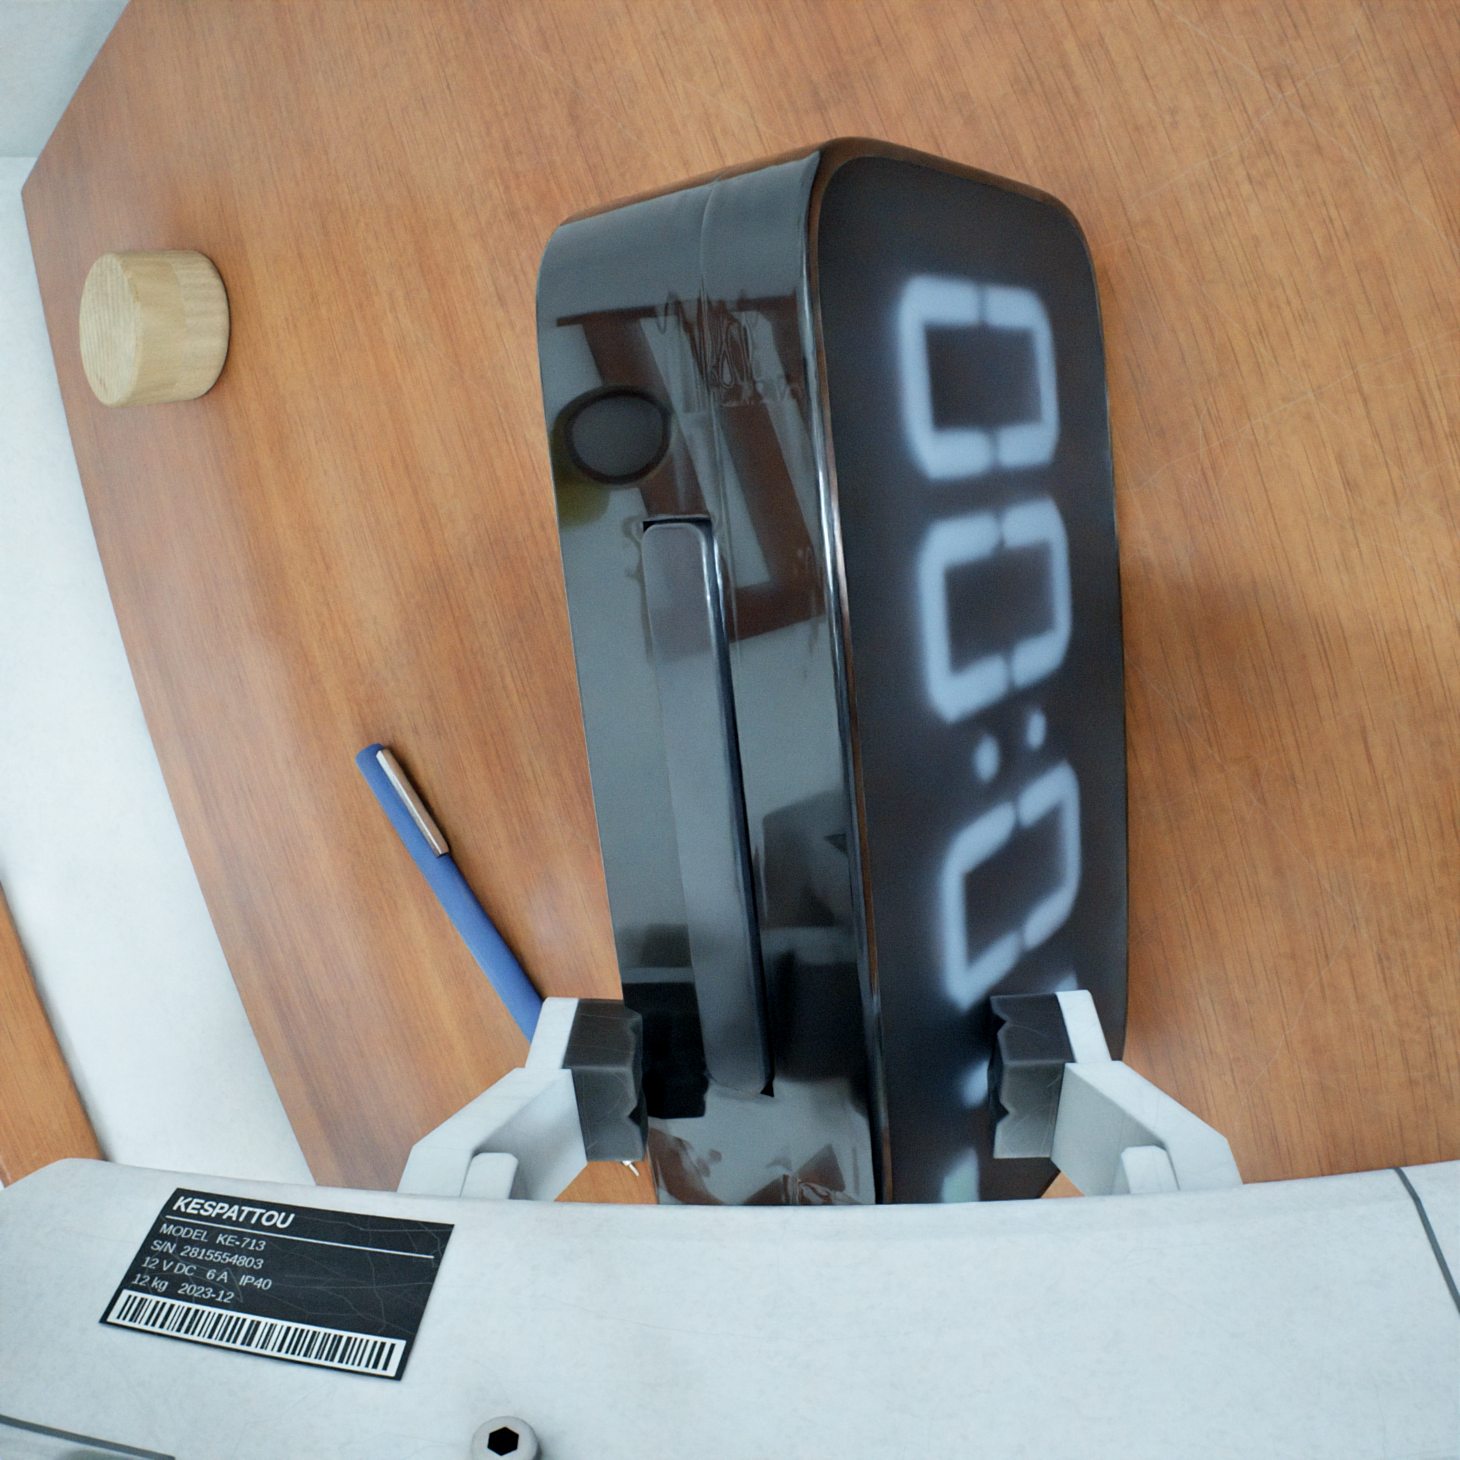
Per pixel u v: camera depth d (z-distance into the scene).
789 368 0.124
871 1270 0.112
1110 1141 0.144
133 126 0.366
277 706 0.381
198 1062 0.449
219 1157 0.445
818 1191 0.152
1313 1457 0.088
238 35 0.316
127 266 0.319
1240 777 0.195
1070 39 0.178
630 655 0.148
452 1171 0.135
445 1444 0.095
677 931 0.155
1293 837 0.191
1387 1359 0.095
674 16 0.223
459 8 0.258
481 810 0.324
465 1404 0.099
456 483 0.298
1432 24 0.144
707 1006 0.153
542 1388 0.100
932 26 0.192
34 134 0.436
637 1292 0.111
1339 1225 0.111
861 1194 0.147
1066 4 0.177
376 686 0.341
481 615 0.304
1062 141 0.185
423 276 0.288
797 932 0.143
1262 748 0.191
